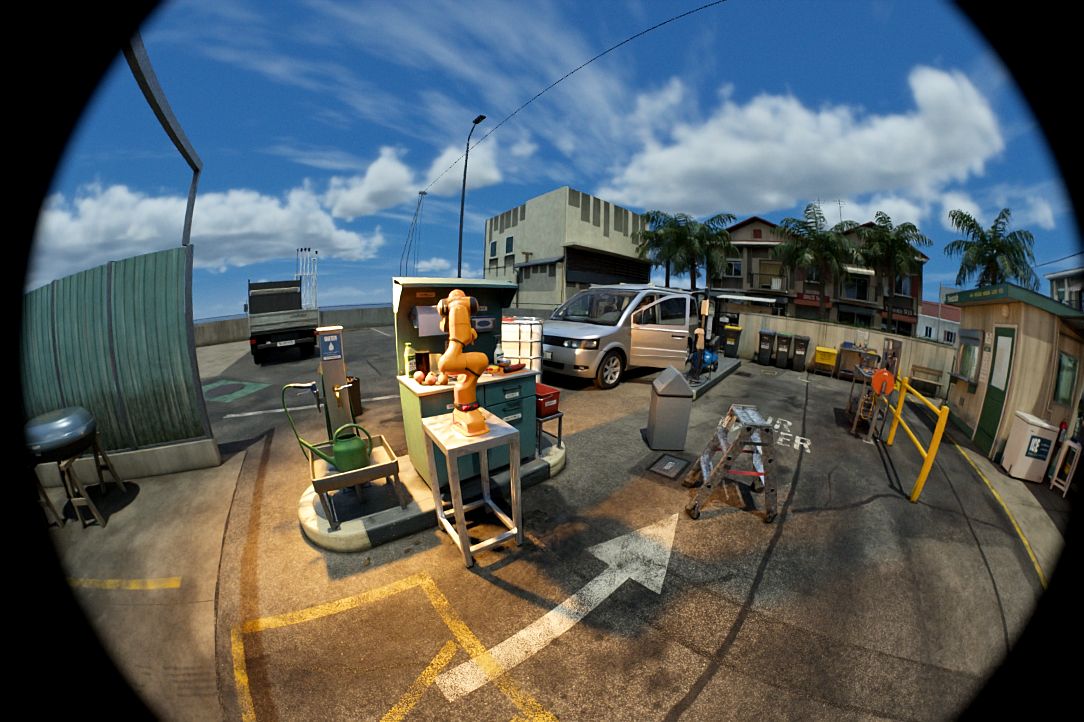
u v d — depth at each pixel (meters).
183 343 1.374
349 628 0.868
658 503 2.123
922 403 3.720
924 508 1.178
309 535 1.339
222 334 9.437
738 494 2.126
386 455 1.822
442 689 0.700
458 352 1.434
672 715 0.584
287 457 2.215
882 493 1.625
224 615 0.529
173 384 1.301
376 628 0.924
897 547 0.996
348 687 0.558
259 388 4.033
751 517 1.815
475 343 2.457
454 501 1.342
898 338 4.910
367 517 1.553
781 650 0.741
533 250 16.236
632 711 0.636
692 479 2.278
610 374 5.194
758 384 5.621
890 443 2.410
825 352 6.344
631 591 1.322
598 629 1.091
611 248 16.693
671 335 5.147
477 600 1.237
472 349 2.447
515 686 0.771
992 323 1.354
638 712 0.628
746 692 0.593
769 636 0.846
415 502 1.801
